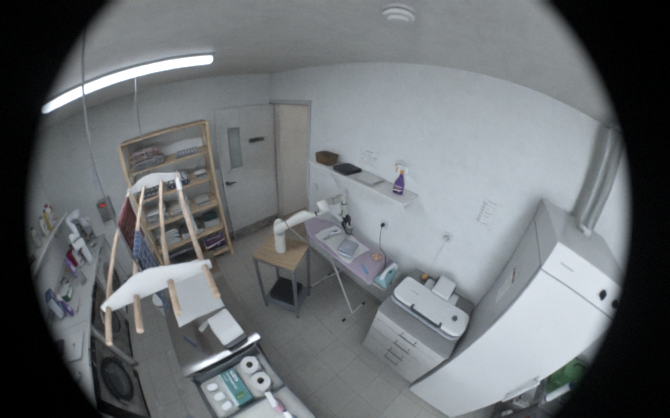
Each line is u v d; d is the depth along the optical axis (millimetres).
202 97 2054
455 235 1383
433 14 380
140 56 525
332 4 436
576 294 354
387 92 1422
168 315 1096
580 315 321
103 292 1243
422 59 985
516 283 711
